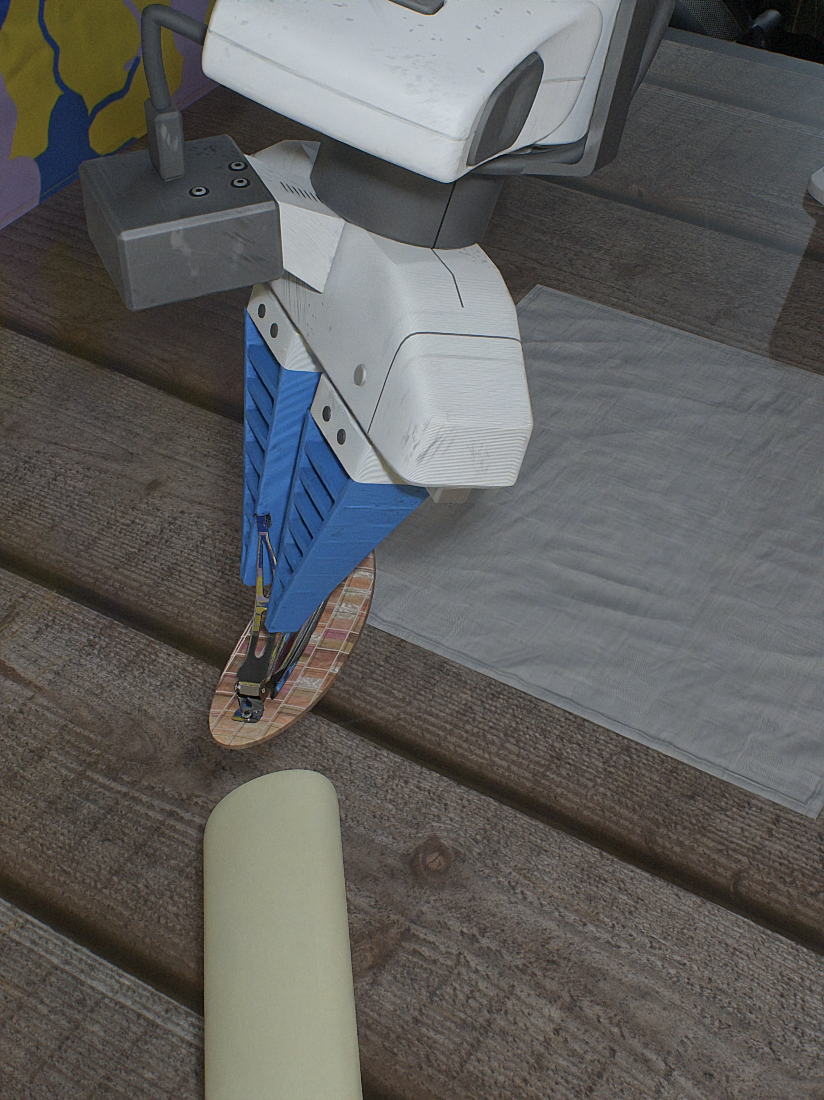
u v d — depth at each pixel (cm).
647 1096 67.1
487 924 73.4
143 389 103.2
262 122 128.9
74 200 120.4
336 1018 55.0
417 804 78.5
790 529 92.6
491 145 37.2
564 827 77.3
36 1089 67.7
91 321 108.8
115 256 41.1
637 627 87.0
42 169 119.0
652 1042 68.9
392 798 78.7
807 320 107.9
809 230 116.1
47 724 82.5
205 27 39.6
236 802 62.6
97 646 86.5
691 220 117.3
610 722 82.0
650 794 78.7
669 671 84.6
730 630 86.7
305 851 59.9
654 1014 69.9
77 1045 69.1
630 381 103.0
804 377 103.1
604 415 100.5
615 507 94.1
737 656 85.3
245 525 52.6
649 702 83.0
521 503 94.5
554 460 97.4
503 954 72.2
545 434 99.2
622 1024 69.6
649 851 76.2
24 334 107.8
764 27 241.6
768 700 83.0
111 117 123.5
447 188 42.4
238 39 35.4
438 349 41.3
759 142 125.6
